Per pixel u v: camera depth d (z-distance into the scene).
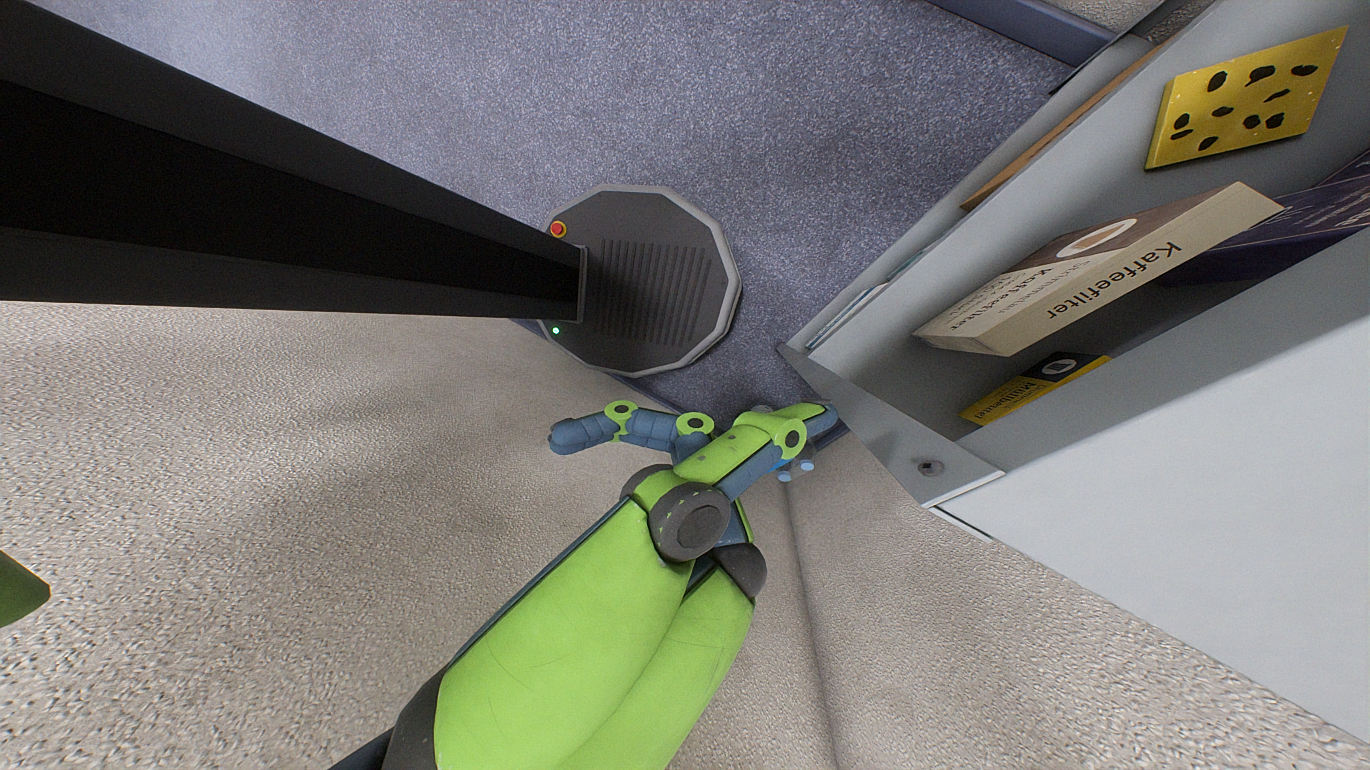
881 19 0.587
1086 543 0.094
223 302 0.255
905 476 0.121
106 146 0.193
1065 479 0.089
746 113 0.703
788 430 0.078
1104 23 0.484
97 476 0.267
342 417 0.430
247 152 0.242
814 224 0.752
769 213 0.770
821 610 0.505
